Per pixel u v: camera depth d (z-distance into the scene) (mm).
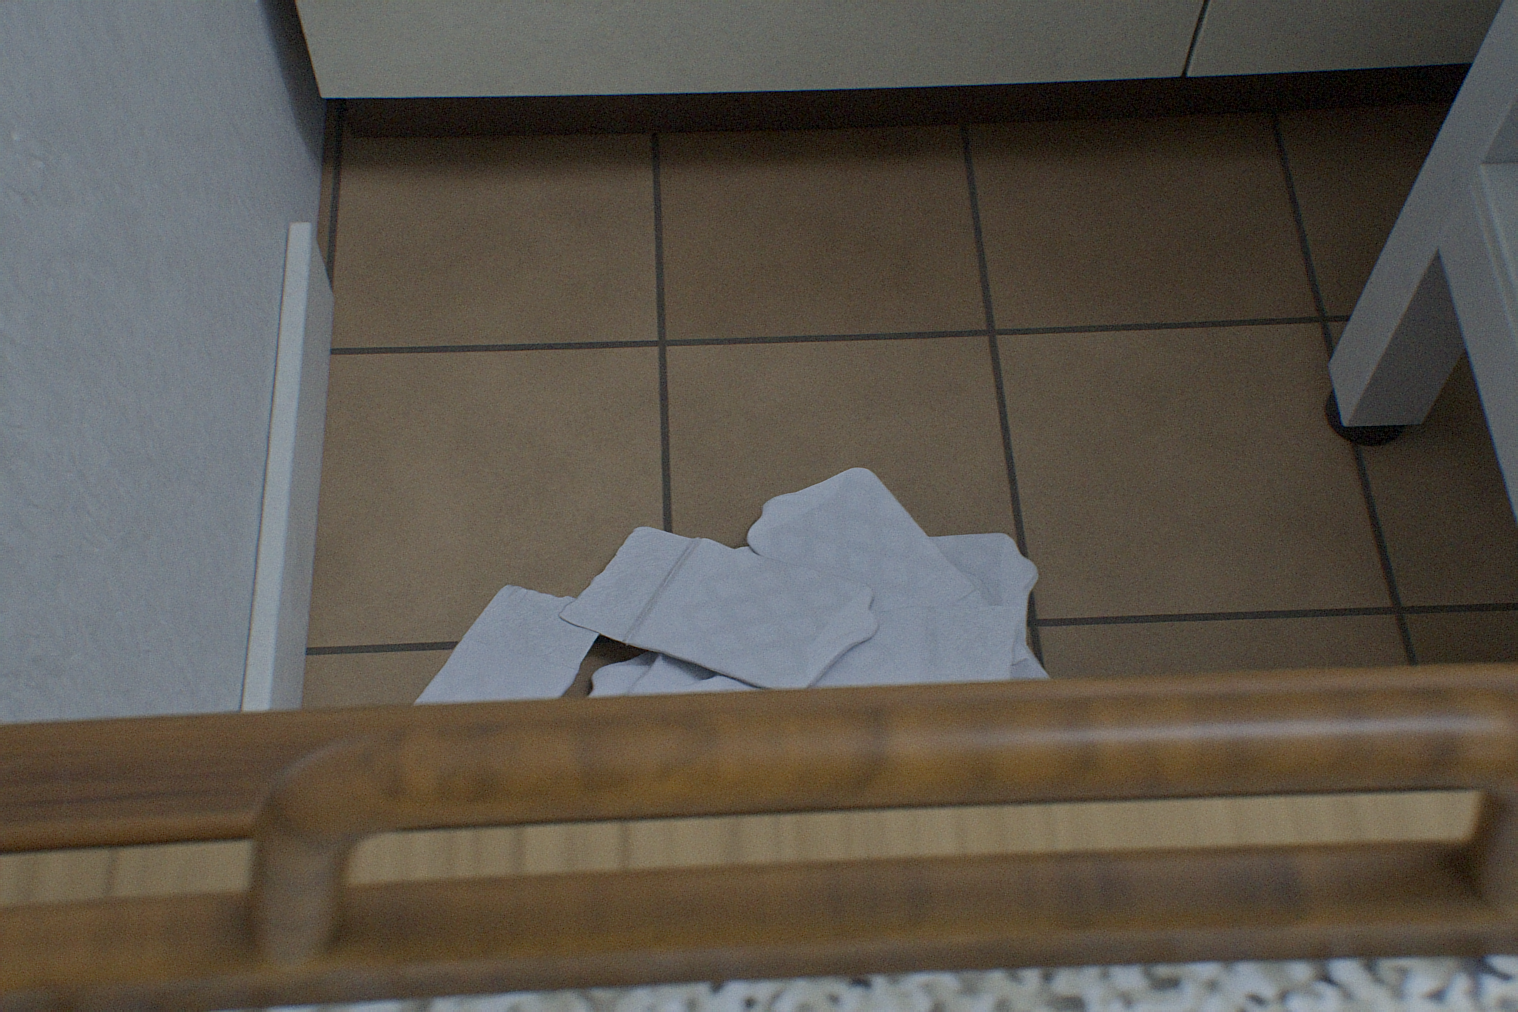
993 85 1191
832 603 967
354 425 1091
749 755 193
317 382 1072
